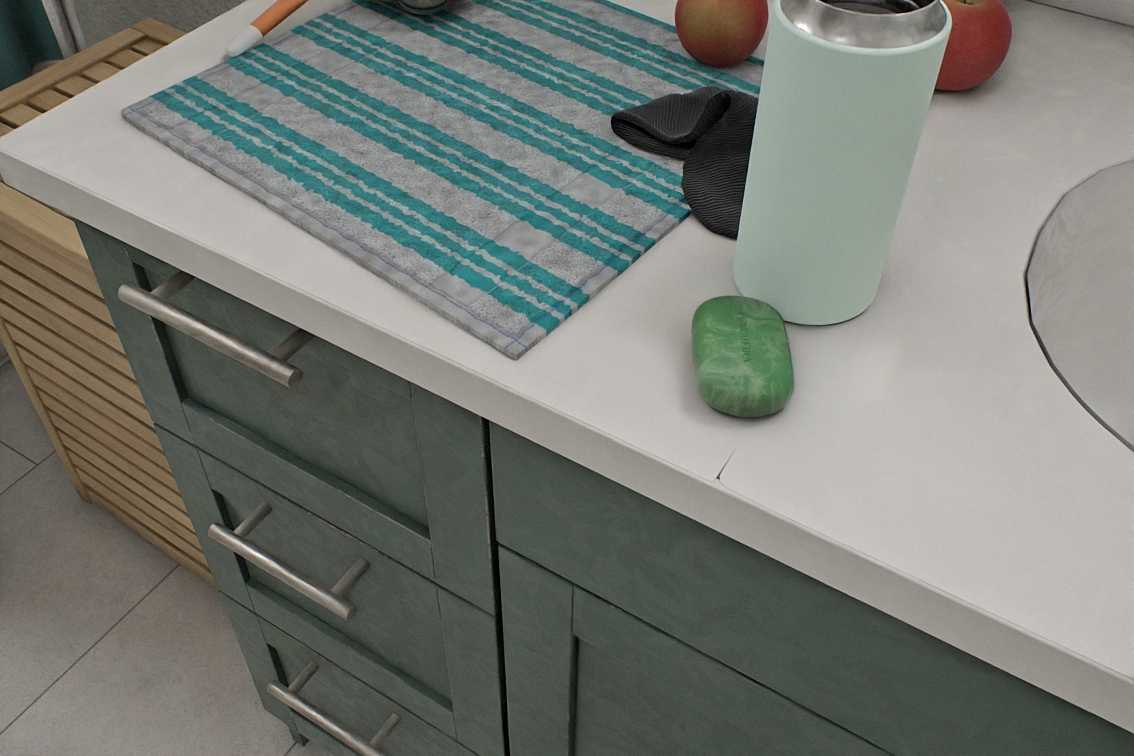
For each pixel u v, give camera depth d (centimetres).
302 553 87.2
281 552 89.7
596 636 66.7
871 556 44.2
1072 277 68.8
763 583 53.7
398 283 56.0
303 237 59.2
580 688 74.2
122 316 76.6
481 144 65.0
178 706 131.0
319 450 74.1
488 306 54.6
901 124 46.2
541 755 83.2
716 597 56.8
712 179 61.7
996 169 63.9
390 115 67.3
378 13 76.9
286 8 73.3
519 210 60.3
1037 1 78.8
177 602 141.5
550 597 66.9
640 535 57.2
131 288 64.1
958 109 68.7
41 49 153.8
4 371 172.1
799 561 46.7
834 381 51.4
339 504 75.7
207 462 84.5
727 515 47.6
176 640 137.5
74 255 99.8
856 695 55.1
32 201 104.8
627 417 49.7
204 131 66.0
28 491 154.7
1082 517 45.6
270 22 72.9
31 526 150.3
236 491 84.9
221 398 77.8
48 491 154.7
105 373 118.8
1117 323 72.7
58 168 63.9
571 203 60.8
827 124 46.0
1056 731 48.3
